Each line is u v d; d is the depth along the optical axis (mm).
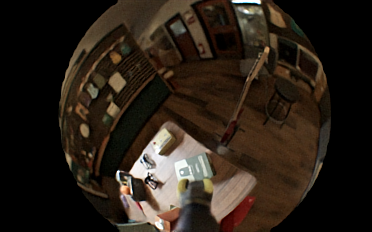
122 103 1322
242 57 1790
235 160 861
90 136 771
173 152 405
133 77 1312
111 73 914
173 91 2239
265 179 550
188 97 1830
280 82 506
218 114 1314
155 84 1765
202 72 2243
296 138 538
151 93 1780
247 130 994
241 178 230
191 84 2083
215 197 220
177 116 1640
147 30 2469
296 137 544
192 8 1020
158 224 88
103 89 891
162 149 392
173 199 257
